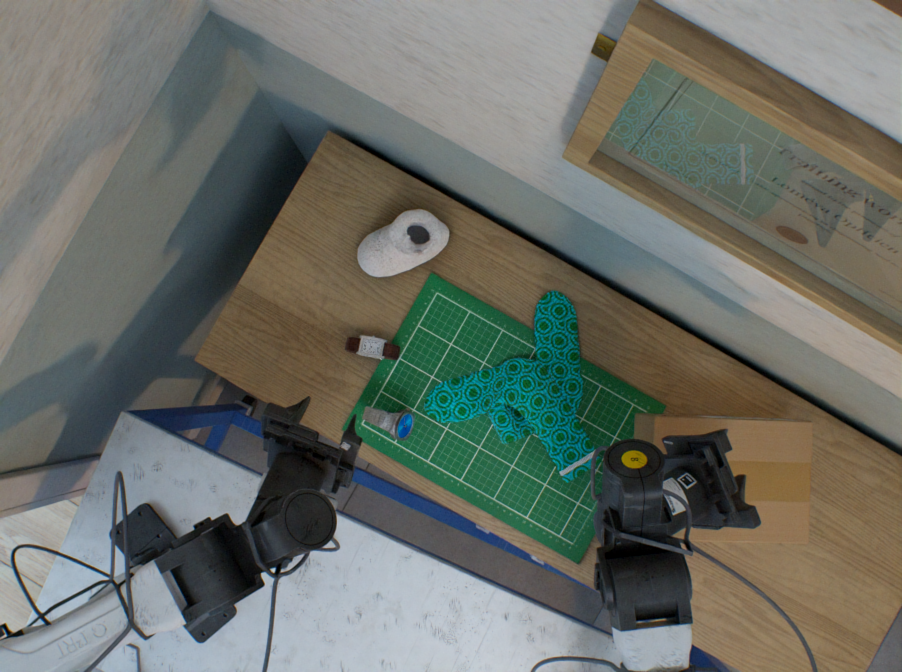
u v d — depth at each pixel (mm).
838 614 1164
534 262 1193
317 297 1192
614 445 836
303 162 1656
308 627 1190
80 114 852
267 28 935
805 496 1064
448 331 1186
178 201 1199
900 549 1169
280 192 1622
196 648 1189
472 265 1193
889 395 971
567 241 1134
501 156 927
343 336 1189
